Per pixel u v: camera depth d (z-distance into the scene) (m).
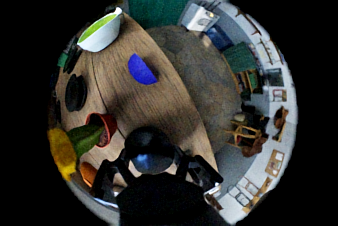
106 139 0.069
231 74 1.252
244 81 1.222
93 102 0.087
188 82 1.020
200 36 0.943
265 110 0.851
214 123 1.250
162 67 0.113
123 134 0.112
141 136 0.089
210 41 1.017
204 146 0.160
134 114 0.113
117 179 0.115
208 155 0.171
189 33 0.880
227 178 0.711
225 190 0.520
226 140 1.465
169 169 0.145
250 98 1.237
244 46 0.442
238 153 0.983
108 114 0.095
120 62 0.091
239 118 1.257
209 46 1.028
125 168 0.053
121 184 0.119
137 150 0.086
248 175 0.437
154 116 0.122
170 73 0.118
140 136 0.088
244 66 0.767
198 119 0.144
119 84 0.099
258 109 1.112
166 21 0.597
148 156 0.091
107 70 0.086
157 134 0.096
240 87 1.210
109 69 0.087
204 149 0.162
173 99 0.126
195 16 0.382
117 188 0.102
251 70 0.822
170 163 0.105
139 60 0.064
